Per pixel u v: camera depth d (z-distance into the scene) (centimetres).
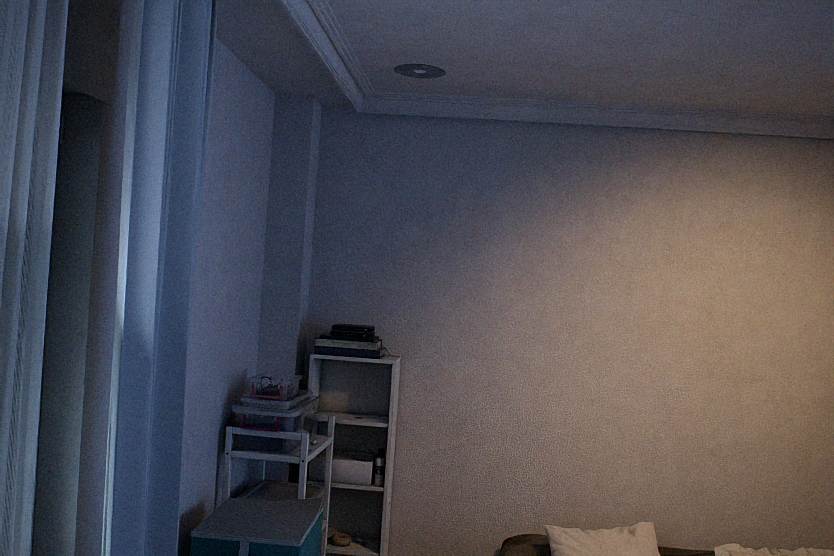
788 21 214.6
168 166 160.1
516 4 217.4
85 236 182.3
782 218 330.7
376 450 340.9
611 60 263.7
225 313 283.6
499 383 339.2
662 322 334.2
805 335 329.7
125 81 192.7
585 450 336.3
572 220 337.2
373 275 343.4
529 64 275.5
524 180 338.8
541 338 337.9
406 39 256.4
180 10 160.4
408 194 342.5
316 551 256.0
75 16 164.8
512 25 235.3
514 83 302.9
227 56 266.4
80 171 182.5
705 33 229.8
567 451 336.9
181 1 160.4
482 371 339.7
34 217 134.9
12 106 122.1
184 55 171.5
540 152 338.3
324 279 345.0
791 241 330.3
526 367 338.4
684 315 333.5
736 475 331.6
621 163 335.8
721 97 301.3
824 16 208.7
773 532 330.3
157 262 155.7
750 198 331.7
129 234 152.6
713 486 332.2
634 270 335.2
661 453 333.9
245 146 293.8
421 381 341.7
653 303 334.5
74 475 182.3
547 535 312.6
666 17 219.0
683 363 333.4
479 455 339.7
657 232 334.5
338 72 282.2
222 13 229.5
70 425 182.4
